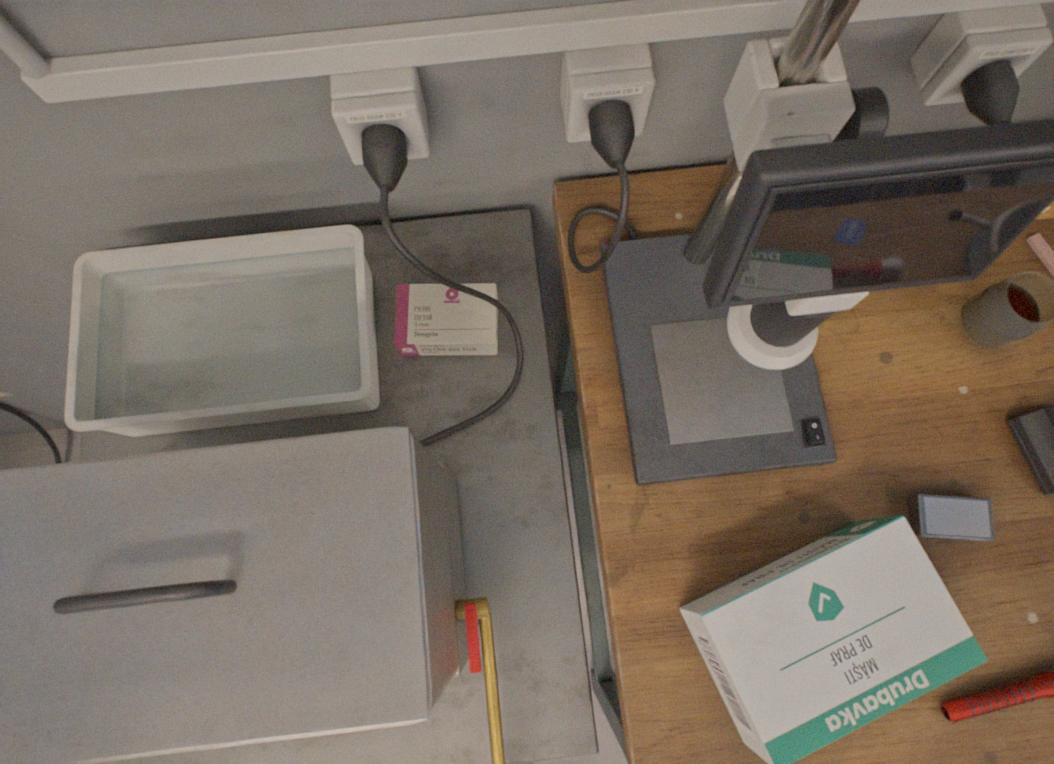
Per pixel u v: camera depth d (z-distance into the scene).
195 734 0.392
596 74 0.540
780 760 0.518
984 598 0.622
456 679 0.656
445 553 0.540
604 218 0.723
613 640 0.631
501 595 0.675
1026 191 0.329
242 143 0.637
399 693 0.397
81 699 0.397
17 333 1.000
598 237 0.717
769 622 0.543
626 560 0.634
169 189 0.695
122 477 0.430
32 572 0.416
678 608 0.623
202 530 0.421
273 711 0.395
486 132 0.662
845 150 0.309
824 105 0.419
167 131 0.609
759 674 0.533
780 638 0.540
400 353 0.731
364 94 0.540
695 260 0.678
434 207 0.787
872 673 0.533
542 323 0.747
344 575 0.414
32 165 0.634
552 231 0.877
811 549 0.602
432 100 0.608
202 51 0.512
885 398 0.671
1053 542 0.634
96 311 0.685
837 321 0.691
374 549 0.418
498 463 0.708
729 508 0.645
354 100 0.536
